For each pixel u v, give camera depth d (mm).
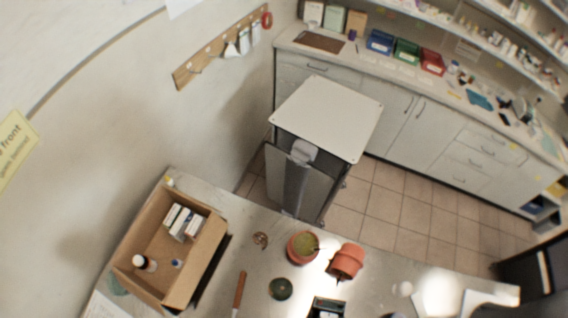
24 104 280
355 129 1042
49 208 398
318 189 1058
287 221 763
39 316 339
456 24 1152
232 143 1432
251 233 734
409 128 1543
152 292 522
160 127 766
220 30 871
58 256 435
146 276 619
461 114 1252
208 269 658
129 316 537
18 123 276
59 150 403
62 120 391
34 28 238
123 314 536
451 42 1320
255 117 1653
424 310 582
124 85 547
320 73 1509
